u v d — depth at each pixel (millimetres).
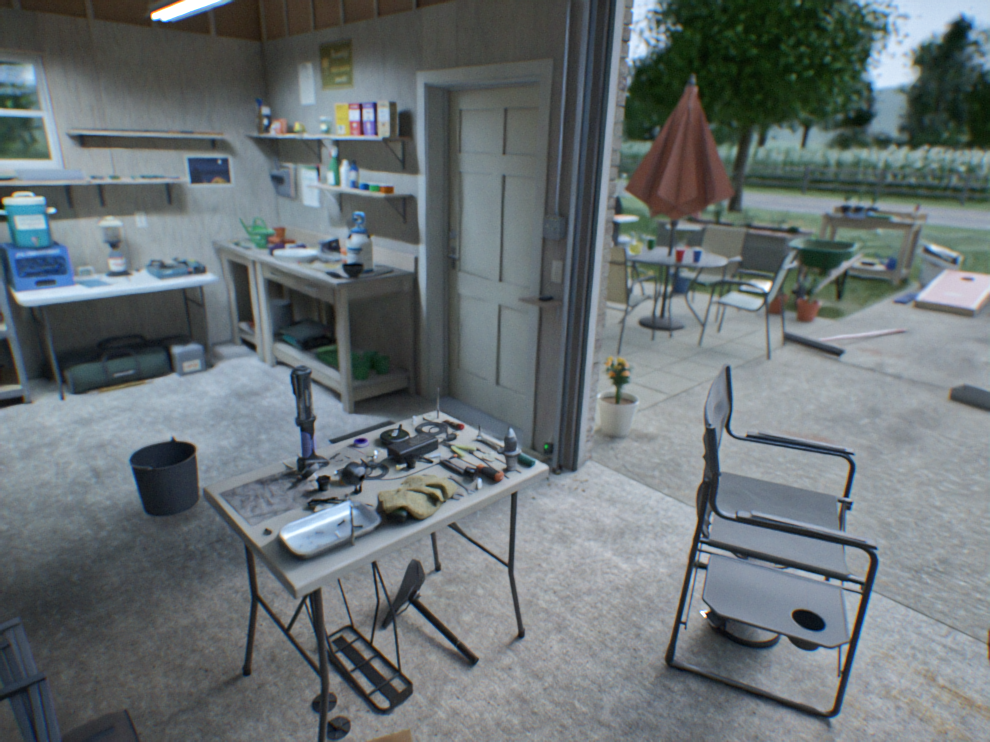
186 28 4586
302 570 1503
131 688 2018
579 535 2883
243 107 4990
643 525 2975
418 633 2279
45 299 3895
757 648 2257
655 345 5719
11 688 1520
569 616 2384
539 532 2897
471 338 4109
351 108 4003
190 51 4628
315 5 4326
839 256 6988
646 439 3858
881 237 13563
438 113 3735
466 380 4226
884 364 5383
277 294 5617
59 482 3190
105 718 1658
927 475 3524
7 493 3079
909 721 1984
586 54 2729
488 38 3201
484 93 3521
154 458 3060
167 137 4676
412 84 3722
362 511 1727
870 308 7347
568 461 3447
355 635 2261
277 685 2045
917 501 3254
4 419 3865
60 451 3499
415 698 2012
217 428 3831
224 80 4840
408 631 2287
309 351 4531
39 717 1507
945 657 2242
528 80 3179
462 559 2692
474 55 3299
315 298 5152
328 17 4242
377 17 3826
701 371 5077
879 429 4098
